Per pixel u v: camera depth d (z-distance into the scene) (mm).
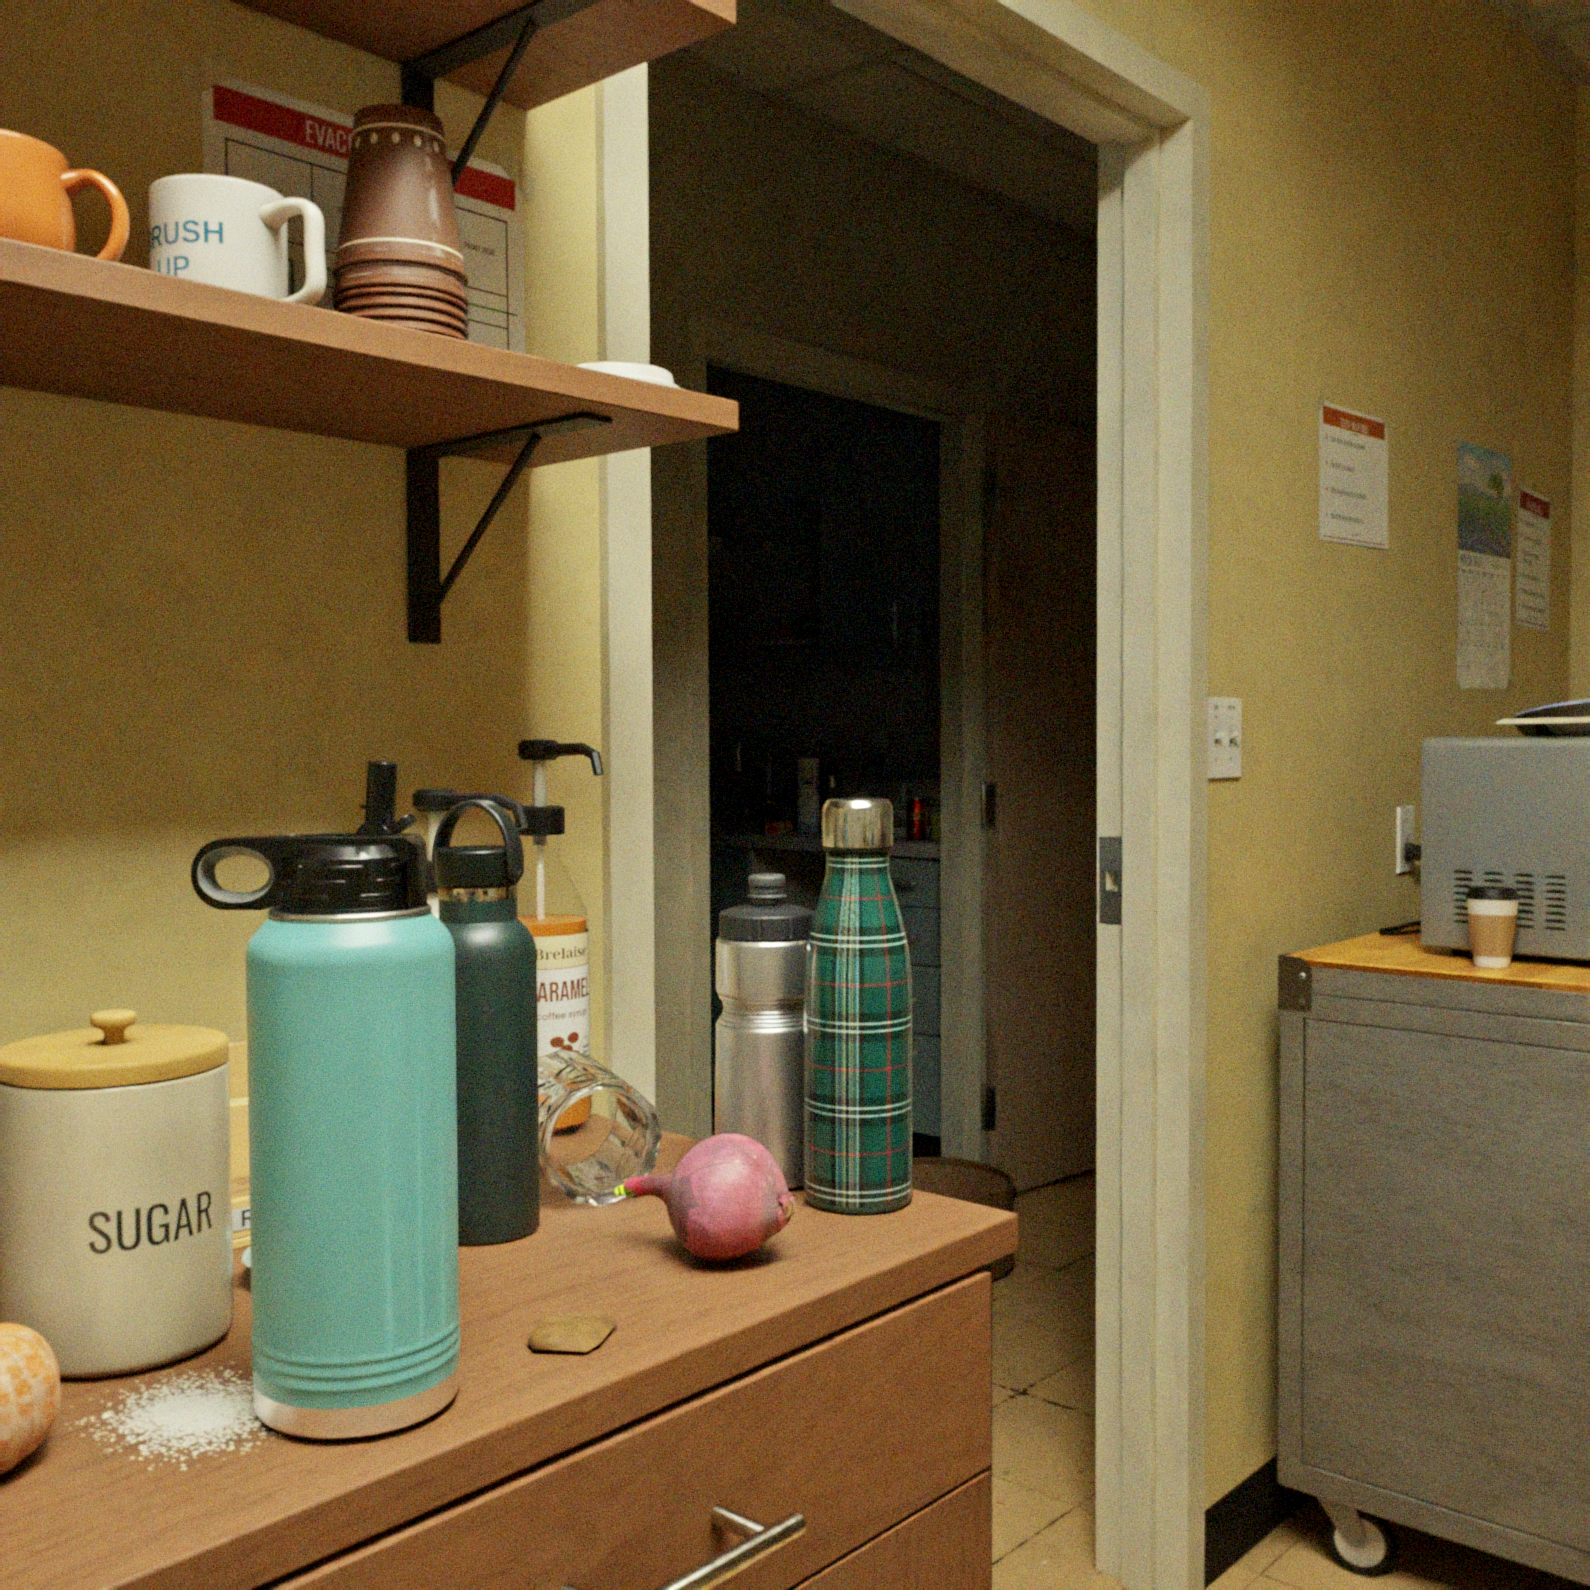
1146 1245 2199
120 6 1046
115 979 1056
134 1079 757
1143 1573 2217
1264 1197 2377
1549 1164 2025
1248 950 2321
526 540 1308
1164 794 2177
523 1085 967
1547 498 3330
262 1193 694
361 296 1070
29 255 774
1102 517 2229
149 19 1061
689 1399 802
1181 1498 2192
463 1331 819
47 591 1018
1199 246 2141
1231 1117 2290
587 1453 743
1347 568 2562
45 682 1018
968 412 4049
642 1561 770
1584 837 2099
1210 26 2177
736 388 5572
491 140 1273
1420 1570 2282
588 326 1353
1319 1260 2232
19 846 1008
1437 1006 2112
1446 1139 2110
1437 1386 2128
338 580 1177
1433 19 2795
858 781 5118
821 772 5037
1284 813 2403
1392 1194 2161
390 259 1064
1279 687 2381
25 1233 756
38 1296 755
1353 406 2567
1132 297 2169
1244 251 2267
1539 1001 2026
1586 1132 1994
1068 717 4233
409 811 1227
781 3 3017
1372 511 2632
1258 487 2315
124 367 942
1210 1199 2246
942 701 4158
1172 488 2155
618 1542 758
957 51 1870
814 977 1020
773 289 3472
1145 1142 2195
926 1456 942
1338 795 2553
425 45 1170
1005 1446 2686
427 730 1238
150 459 1067
